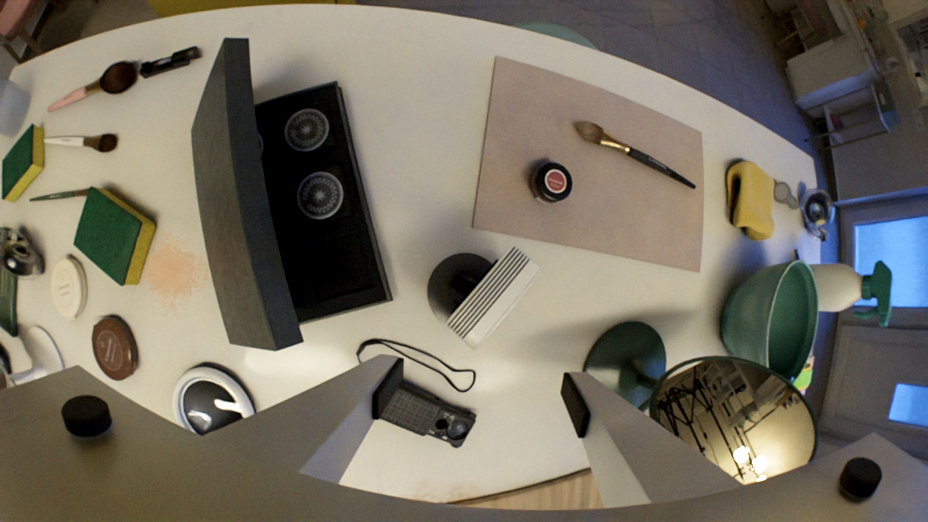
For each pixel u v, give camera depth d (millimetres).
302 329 322
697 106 411
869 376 1115
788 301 362
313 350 322
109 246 261
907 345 810
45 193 267
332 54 338
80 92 264
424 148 348
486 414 344
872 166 1143
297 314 305
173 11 665
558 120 368
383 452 327
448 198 349
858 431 1050
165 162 305
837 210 1582
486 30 365
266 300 198
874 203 1233
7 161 221
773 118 1452
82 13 883
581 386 106
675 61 1323
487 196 352
